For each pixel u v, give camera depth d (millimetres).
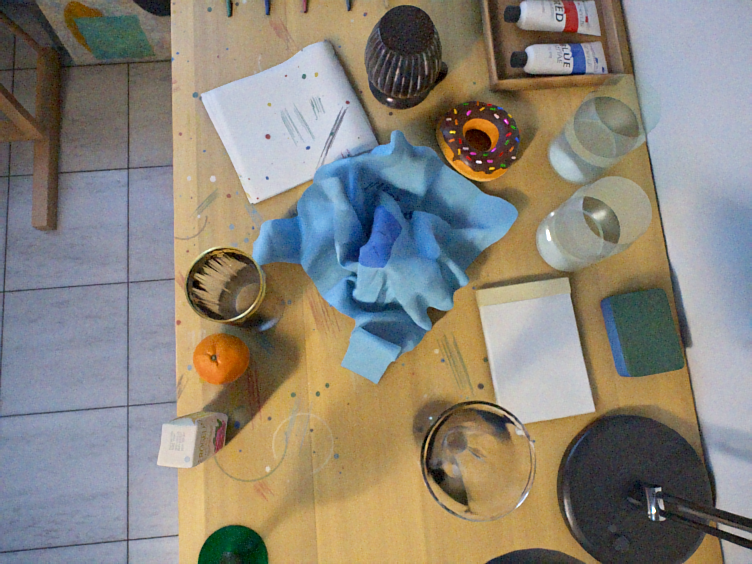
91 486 1280
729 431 523
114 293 1366
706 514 450
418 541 534
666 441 540
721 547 549
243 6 636
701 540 526
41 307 1353
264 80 610
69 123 1445
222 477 539
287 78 612
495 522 539
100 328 1349
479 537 536
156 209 1409
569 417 561
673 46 565
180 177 595
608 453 536
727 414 524
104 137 1441
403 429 553
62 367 1328
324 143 594
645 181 612
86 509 1271
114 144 1438
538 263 590
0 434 1295
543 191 605
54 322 1348
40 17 1371
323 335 568
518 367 556
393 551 531
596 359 573
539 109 624
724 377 525
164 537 1265
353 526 534
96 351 1338
